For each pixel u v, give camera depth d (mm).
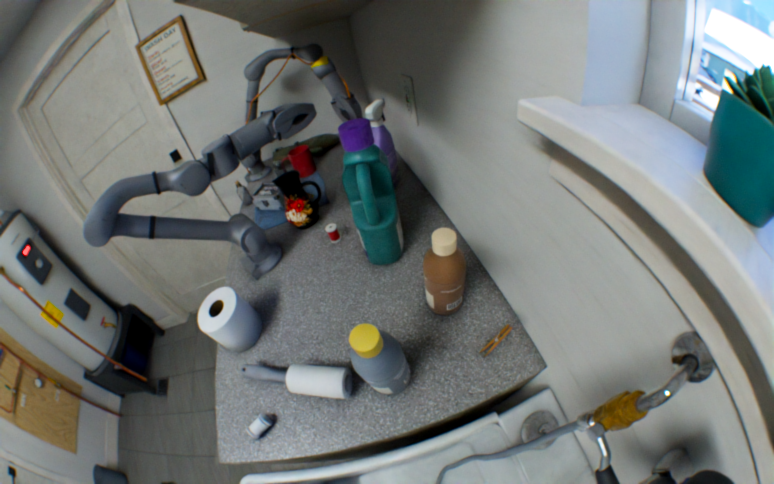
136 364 1284
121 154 811
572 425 215
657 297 141
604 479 107
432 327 448
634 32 115
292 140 1105
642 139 122
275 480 306
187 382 1290
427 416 345
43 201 568
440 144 516
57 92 365
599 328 225
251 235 525
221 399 393
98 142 688
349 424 351
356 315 490
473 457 390
